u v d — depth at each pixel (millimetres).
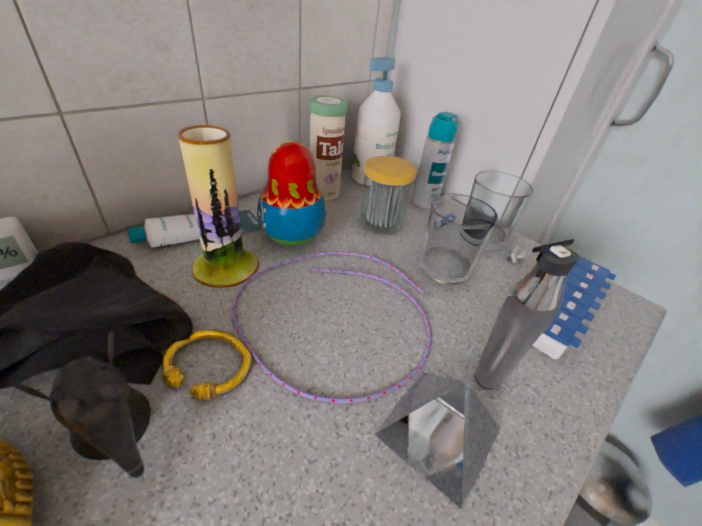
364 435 290
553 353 368
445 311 412
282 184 409
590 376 359
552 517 257
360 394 318
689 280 727
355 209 575
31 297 336
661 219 724
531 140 518
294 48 499
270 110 524
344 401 308
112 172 425
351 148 682
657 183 708
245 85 479
